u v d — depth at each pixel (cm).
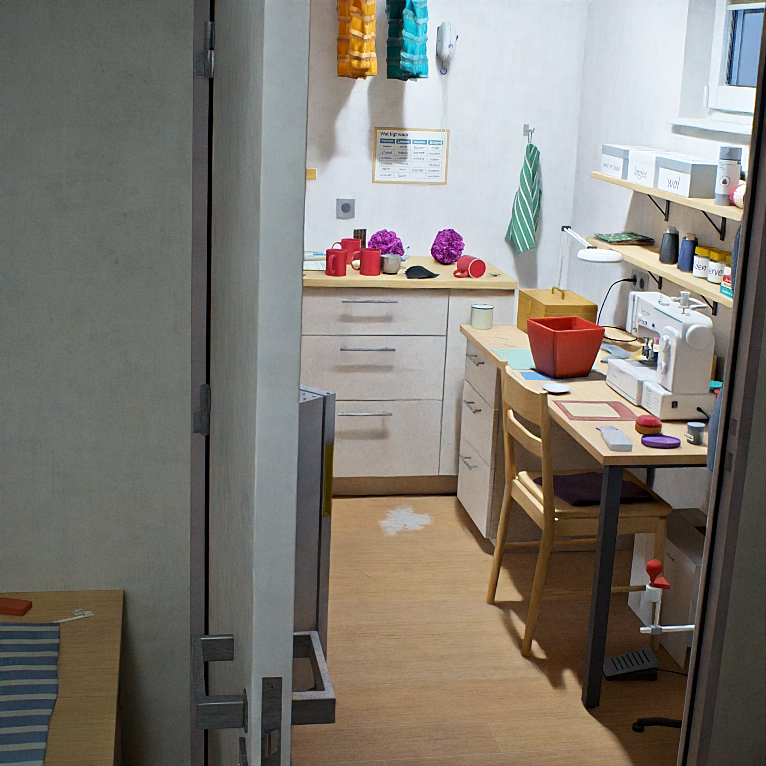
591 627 335.3
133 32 199.9
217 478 190.0
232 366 150.0
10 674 190.3
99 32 198.9
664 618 378.8
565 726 330.9
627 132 474.4
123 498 219.7
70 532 219.6
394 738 321.5
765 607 248.9
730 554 244.1
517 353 425.9
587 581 426.2
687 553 365.4
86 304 209.8
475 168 526.8
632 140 469.4
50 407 213.3
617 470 322.9
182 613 227.3
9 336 209.0
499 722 331.6
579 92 526.1
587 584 423.7
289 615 119.3
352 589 411.6
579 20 518.1
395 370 482.9
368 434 487.7
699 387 349.5
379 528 466.5
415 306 477.6
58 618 211.0
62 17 197.4
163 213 208.2
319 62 504.3
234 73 146.2
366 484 500.6
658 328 360.4
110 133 203.3
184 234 209.7
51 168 203.1
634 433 338.4
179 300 212.4
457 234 511.1
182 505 222.0
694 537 378.3
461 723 330.3
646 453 321.1
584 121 522.6
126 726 231.2
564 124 528.5
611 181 438.5
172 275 211.1
